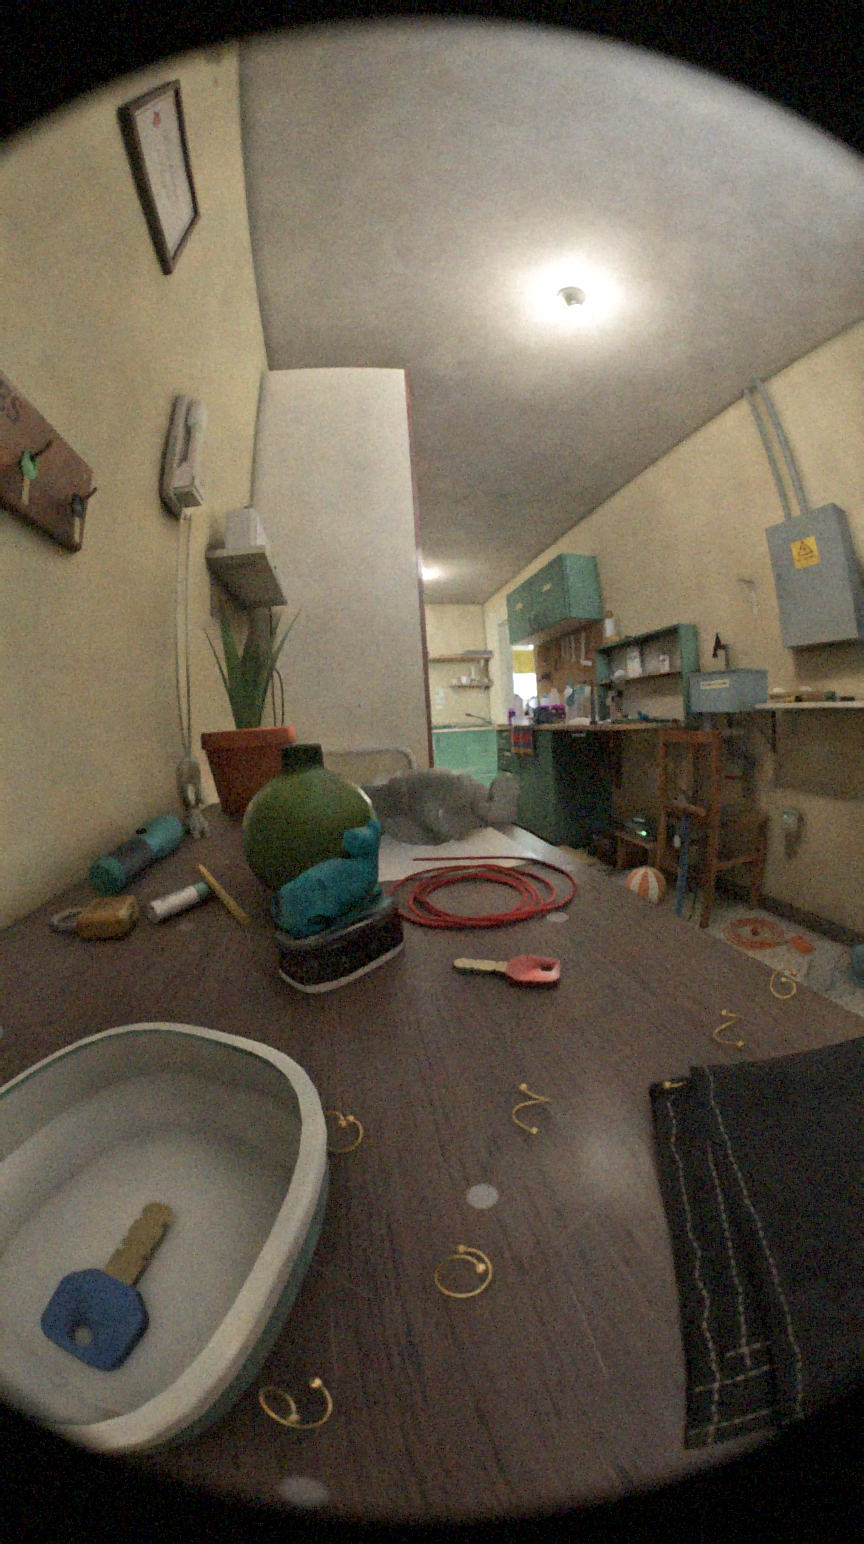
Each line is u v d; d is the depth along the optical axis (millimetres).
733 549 1566
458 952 212
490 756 4940
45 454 220
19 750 258
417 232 628
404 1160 90
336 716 1276
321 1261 57
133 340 303
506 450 1953
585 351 1146
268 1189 73
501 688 4860
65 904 265
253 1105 93
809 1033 102
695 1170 67
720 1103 82
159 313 334
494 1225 67
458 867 343
